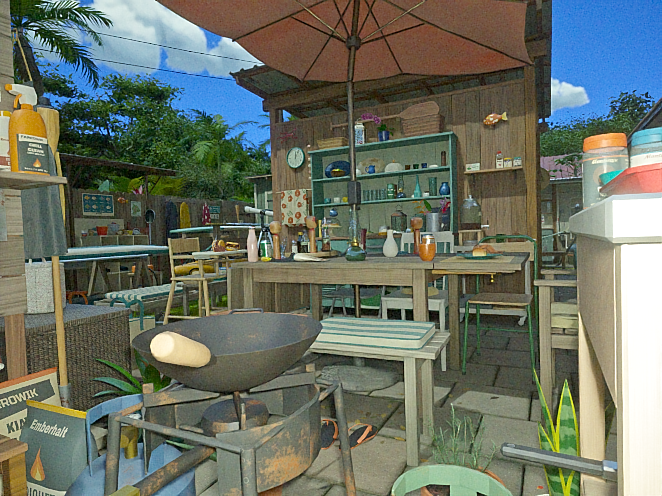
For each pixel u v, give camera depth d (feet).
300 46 10.097
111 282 23.035
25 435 4.152
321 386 8.144
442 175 14.753
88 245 22.262
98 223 23.916
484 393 7.510
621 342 0.929
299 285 10.249
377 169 15.691
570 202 33.552
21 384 4.650
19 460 3.363
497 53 9.382
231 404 2.800
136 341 2.577
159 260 26.494
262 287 8.920
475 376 8.406
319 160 16.666
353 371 8.244
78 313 6.932
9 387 4.545
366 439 5.947
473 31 8.440
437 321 13.657
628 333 0.907
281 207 17.577
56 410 4.123
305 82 16.831
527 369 8.714
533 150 13.484
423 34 9.103
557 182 32.284
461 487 2.495
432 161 14.888
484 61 9.622
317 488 4.863
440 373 8.655
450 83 17.279
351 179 8.367
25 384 4.684
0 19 4.818
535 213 13.540
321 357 10.077
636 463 0.911
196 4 7.919
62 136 104.745
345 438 2.939
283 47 9.959
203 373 2.232
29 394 4.672
